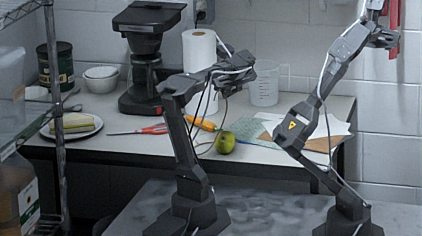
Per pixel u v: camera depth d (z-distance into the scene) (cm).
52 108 265.2
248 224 265.3
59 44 339.4
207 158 284.5
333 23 328.1
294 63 335.4
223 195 281.6
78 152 291.8
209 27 337.7
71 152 292.3
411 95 330.3
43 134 297.6
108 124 309.1
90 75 339.6
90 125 301.0
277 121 308.7
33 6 347.4
